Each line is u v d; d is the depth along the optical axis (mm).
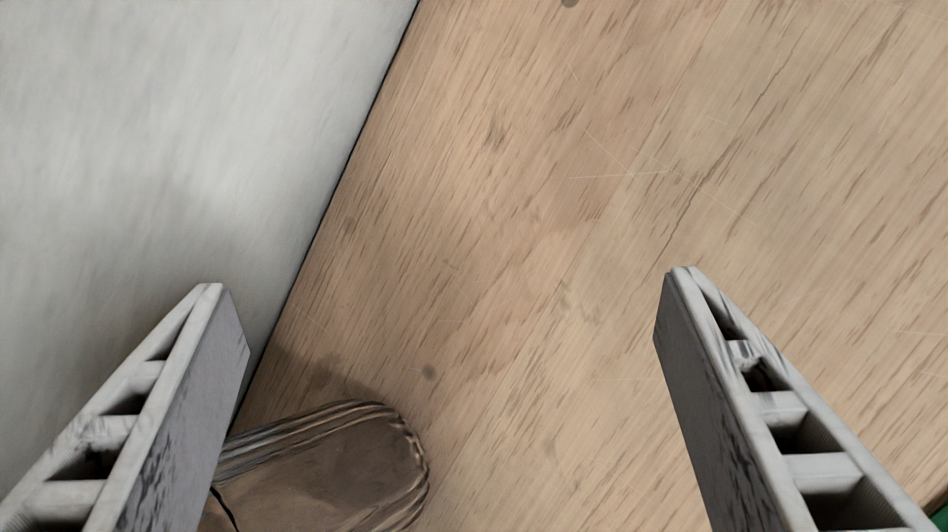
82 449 88
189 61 206
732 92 209
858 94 192
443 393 270
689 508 223
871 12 189
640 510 232
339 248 294
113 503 78
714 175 214
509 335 254
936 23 181
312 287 303
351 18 248
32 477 82
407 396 280
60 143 188
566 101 237
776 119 203
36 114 178
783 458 82
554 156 241
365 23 255
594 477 240
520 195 248
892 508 75
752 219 209
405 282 277
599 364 237
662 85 220
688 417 105
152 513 84
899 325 190
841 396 199
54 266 209
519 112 247
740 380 92
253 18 215
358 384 293
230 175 246
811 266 201
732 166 211
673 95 219
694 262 218
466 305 263
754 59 206
